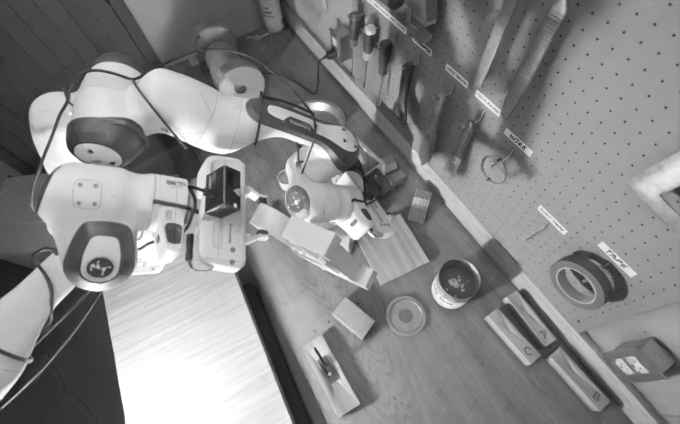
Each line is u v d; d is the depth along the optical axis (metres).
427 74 0.893
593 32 0.496
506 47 0.640
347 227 0.827
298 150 0.743
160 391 0.919
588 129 0.576
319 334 0.998
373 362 0.954
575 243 0.726
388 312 1.009
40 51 1.691
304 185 0.724
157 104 0.561
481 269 1.057
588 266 0.676
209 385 0.919
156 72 0.566
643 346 0.688
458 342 0.964
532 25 0.573
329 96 1.435
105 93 0.564
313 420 1.544
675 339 0.654
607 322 0.754
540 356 0.934
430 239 1.113
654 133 0.490
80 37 1.735
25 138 1.951
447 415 0.884
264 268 1.102
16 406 1.782
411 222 1.145
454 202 1.105
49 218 0.457
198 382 0.924
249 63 1.272
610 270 0.678
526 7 0.567
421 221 1.126
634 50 0.462
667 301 0.601
